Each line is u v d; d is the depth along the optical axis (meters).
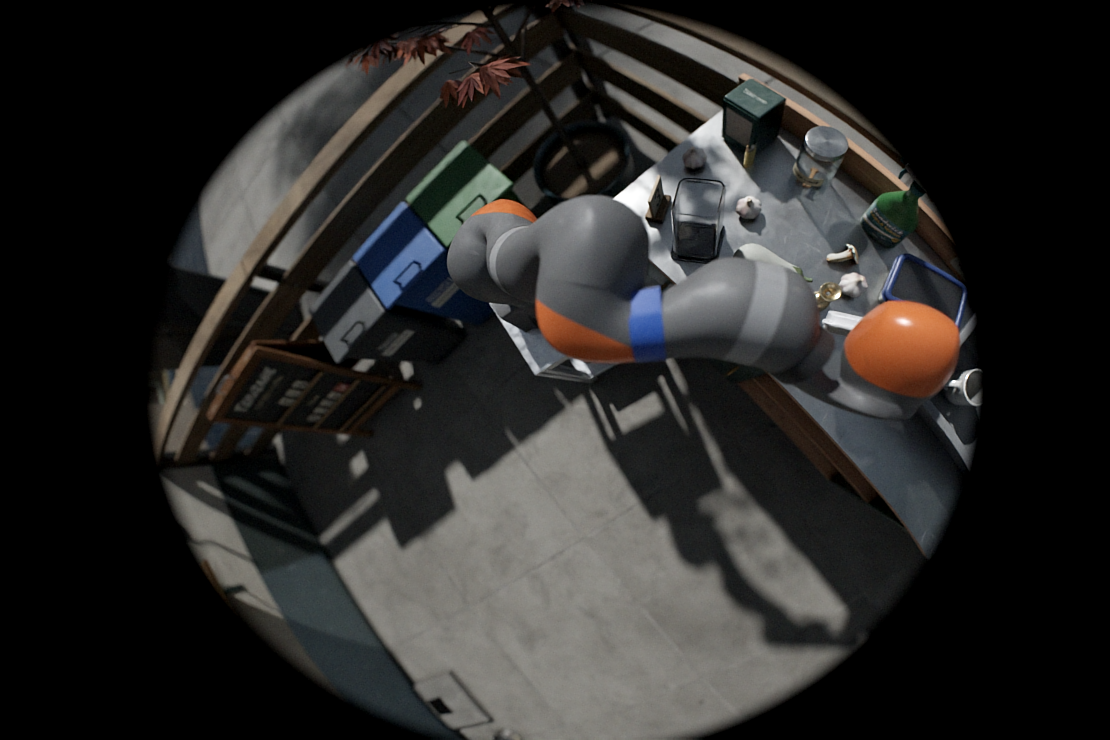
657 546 1.656
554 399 1.868
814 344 0.380
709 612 1.555
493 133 1.534
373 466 2.257
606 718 1.667
